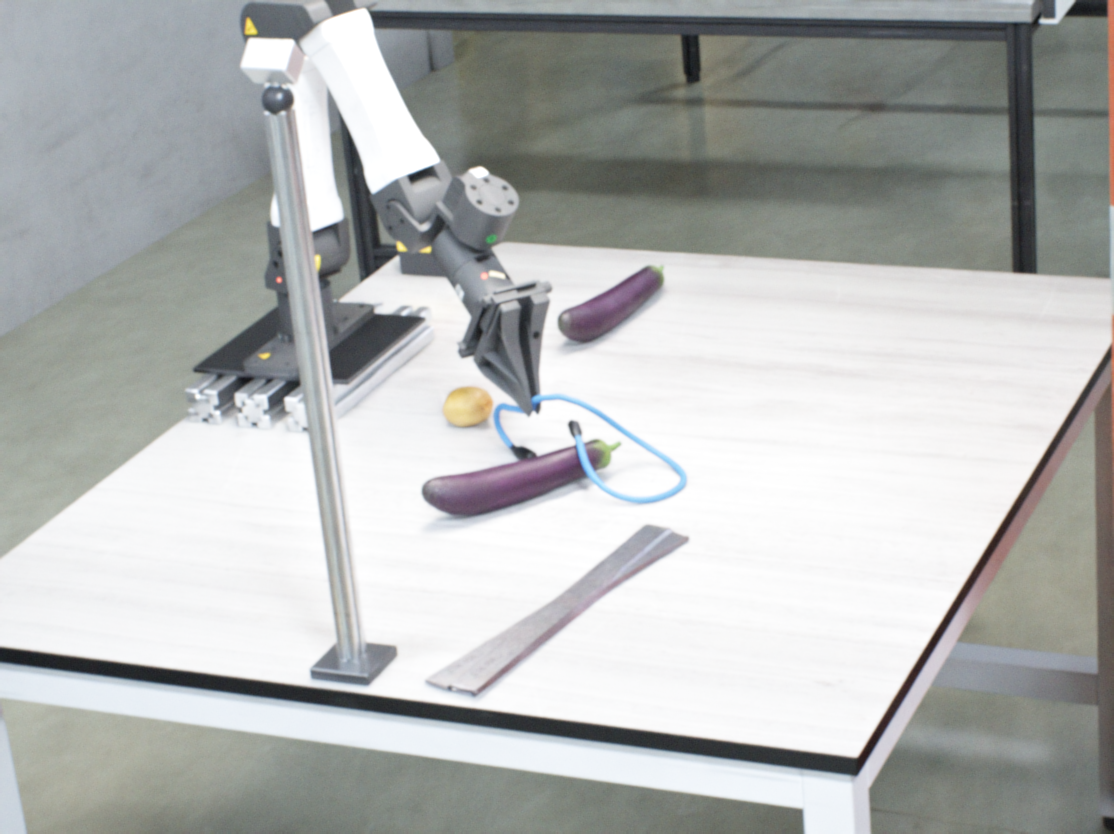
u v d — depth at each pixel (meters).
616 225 5.764
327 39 2.847
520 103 6.658
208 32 6.020
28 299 5.506
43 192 5.520
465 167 6.218
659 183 6.002
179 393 5.078
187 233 5.937
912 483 2.737
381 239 5.799
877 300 3.214
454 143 6.396
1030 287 3.214
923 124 6.248
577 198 5.950
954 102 6.386
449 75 6.939
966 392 2.940
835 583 2.547
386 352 3.064
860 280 3.280
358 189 5.042
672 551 2.636
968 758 3.648
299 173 2.281
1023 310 3.148
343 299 3.359
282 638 2.531
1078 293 3.184
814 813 2.305
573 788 3.656
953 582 2.530
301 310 2.326
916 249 5.485
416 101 6.744
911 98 6.443
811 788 2.295
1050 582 4.100
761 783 2.313
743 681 2.387
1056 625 3.973
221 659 2.502
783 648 2.437
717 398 2.978
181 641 2.542
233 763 3.789
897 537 2.626
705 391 2.999
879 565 2.574
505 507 2.760
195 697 2.512
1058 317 3.119
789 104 6.475
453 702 2.393
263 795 3.702
